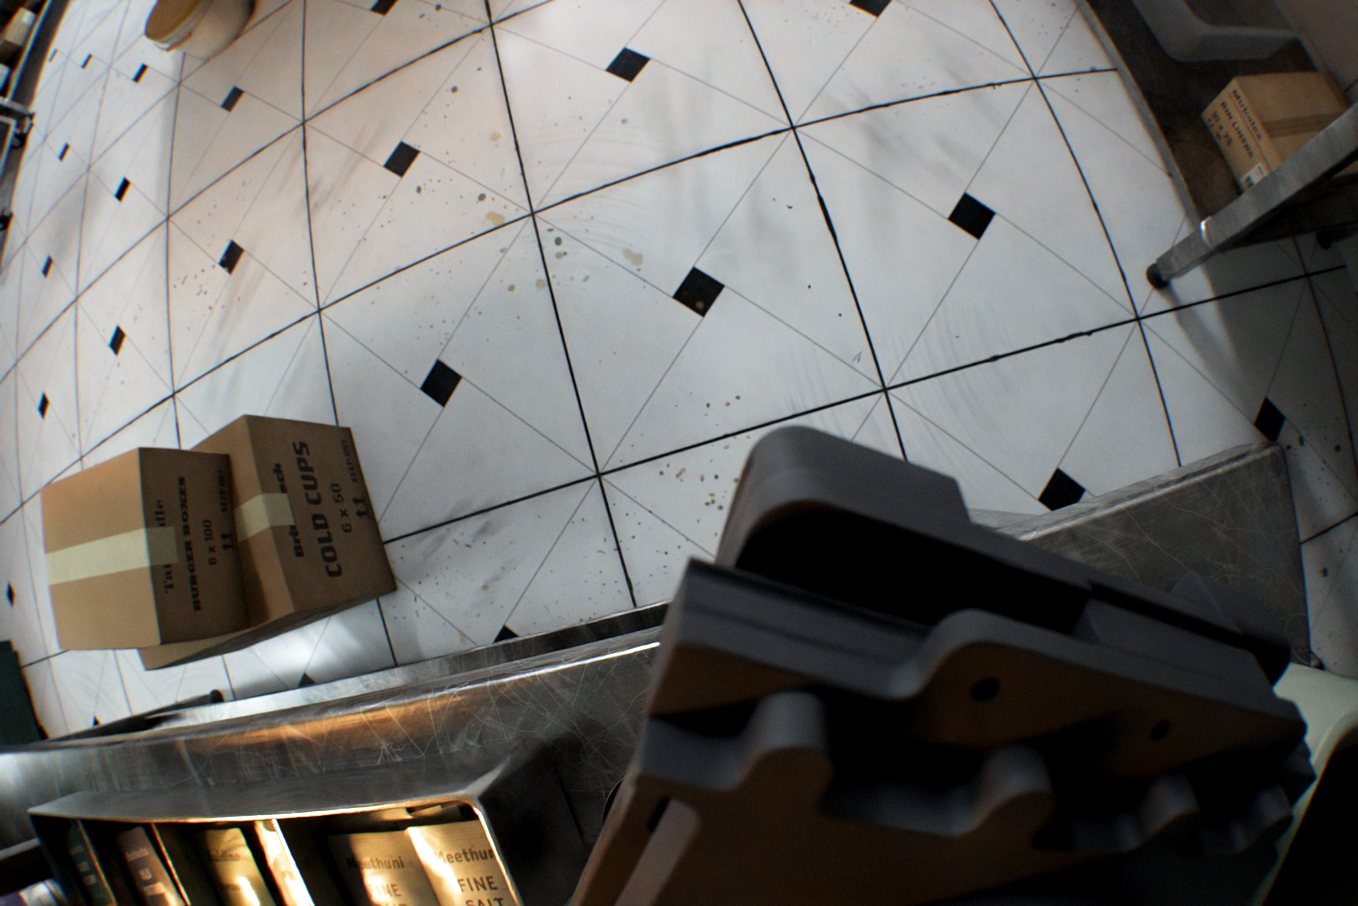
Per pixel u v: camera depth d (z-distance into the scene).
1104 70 1.056
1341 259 0.972
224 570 0.926
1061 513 0.256
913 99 1.115
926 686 0.053
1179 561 0.231
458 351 1.231
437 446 1.236
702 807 0.053
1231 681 0.060
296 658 1.286
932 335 1.114
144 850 0.253
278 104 1.315
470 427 1.227
